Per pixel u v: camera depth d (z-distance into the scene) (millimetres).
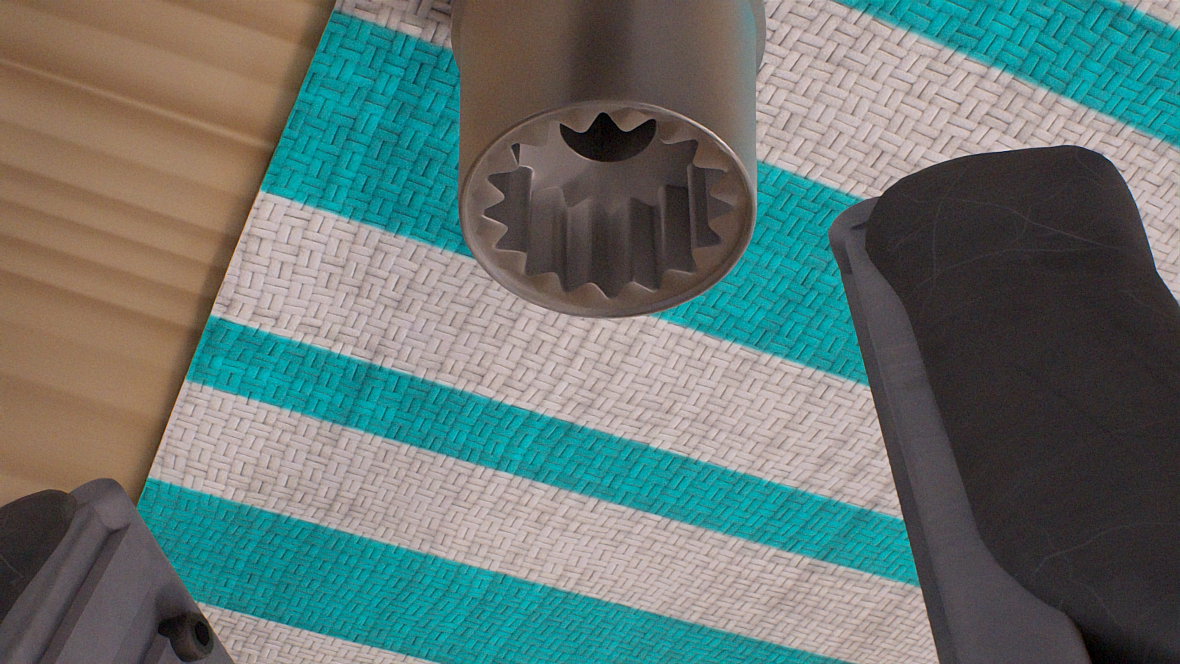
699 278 146
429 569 256
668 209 150
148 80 189
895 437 61
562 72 133
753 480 239
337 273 209
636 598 262
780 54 183
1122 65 184
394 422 230
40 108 192
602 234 152
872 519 247
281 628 269
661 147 149
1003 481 51
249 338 218
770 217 202
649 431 231
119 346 223
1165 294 60
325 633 270
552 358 220
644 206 154
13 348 223
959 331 60
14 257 210
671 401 227
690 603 263
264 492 242
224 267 212
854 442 233
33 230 207
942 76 185
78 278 213
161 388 229
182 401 227
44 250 209
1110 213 66
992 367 57
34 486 246
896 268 67
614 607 264
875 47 182
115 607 79
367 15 179
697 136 134
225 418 230
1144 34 180
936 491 53
